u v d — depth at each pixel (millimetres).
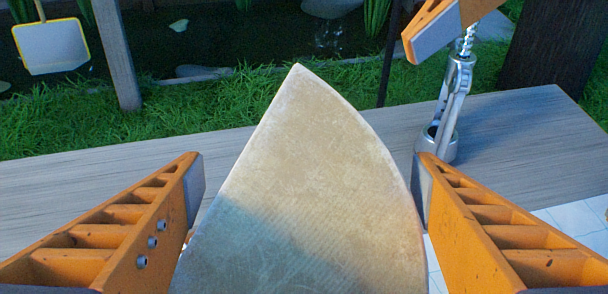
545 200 420
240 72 1817
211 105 1748
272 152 125
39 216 391
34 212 394
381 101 1495
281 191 123
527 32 1621
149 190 113
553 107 524
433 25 151
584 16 1461
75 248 87
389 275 122
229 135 473
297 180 124
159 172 124
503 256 84
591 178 442
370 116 502
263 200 122
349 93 1777
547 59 1598
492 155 462
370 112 508
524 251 86
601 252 377
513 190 428
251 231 121
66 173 428
